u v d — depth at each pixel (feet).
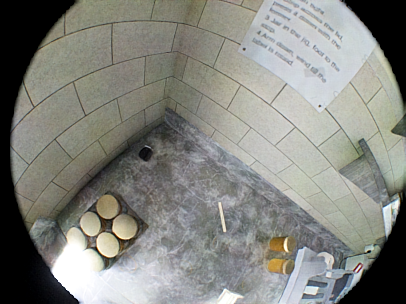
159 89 1.366
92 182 1.089
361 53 0.295
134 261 0.839
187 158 1.743
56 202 0.642
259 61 0.838
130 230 0.776
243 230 1.417
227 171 1.849
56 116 0.449
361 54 0.300
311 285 0.778
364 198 0.807
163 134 1.822
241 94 1.128
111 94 0.832
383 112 0.368
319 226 1.515
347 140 0.749
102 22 0.342
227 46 0.886
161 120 1.895
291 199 1.603
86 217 0.659
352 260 1.224
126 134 1.348
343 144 0.793
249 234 1.405
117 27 0.457
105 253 0.577
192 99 1.467
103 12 0.289
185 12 0.753
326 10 0.268
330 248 1.554
